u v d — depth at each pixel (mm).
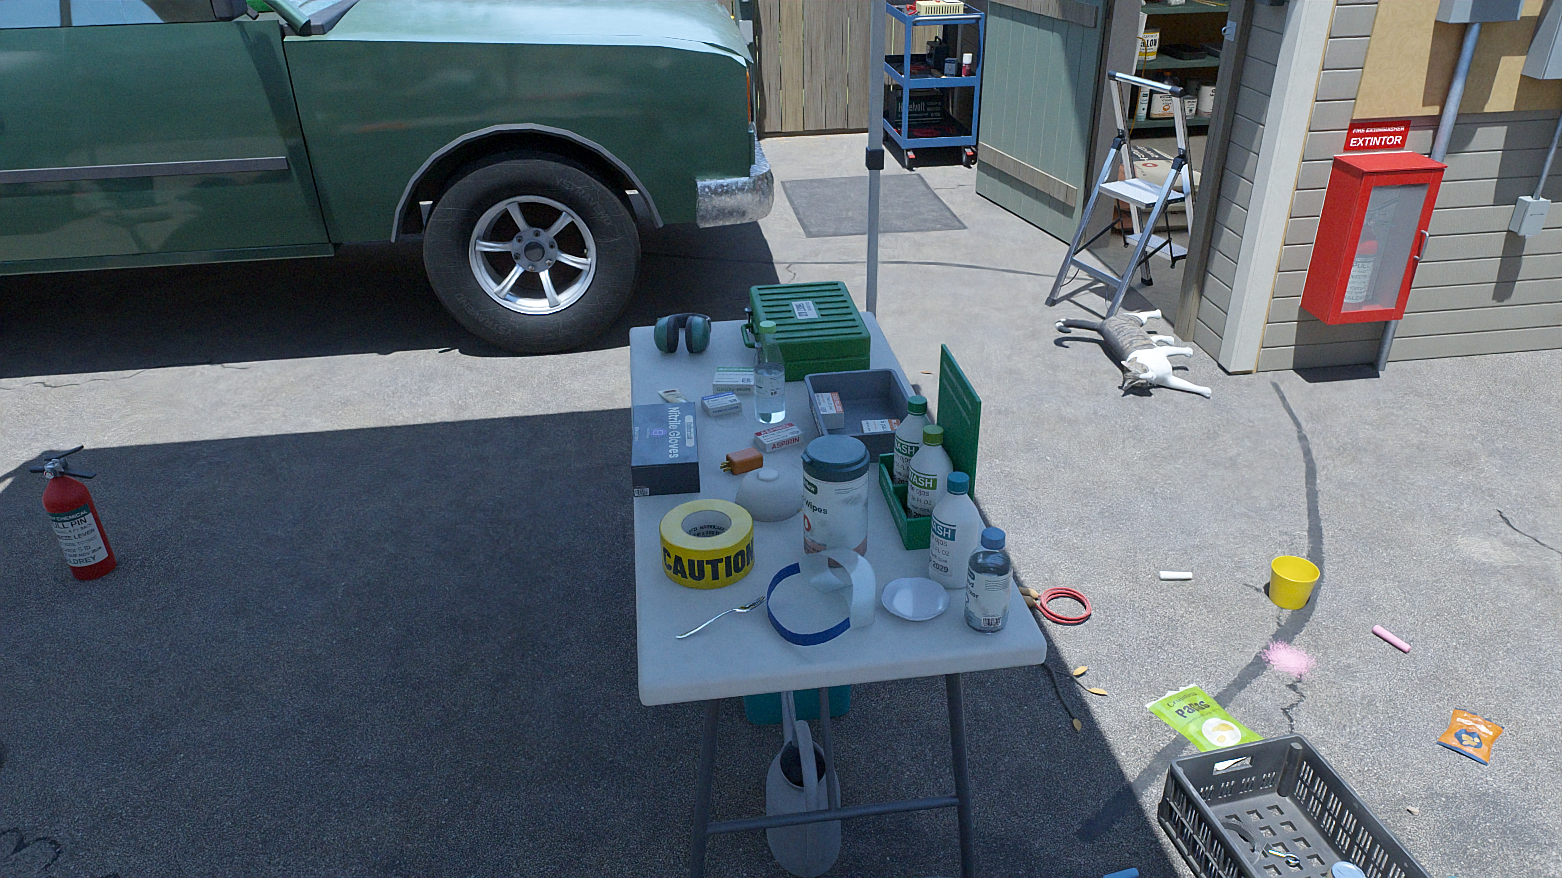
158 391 4034
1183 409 3789
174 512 3310
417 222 4397
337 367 4192
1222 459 3490
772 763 2176
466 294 4079
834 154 6790
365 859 2181
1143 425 3694
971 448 1732
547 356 4250
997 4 5470
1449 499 3266
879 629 1626
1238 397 3861
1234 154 3871
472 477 3463
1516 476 3374
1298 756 2210
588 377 4082
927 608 1656
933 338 4343
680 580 1720
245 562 3077
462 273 4045
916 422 1853
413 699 2581
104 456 3616
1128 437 3623
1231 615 2807
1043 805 2274
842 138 7127
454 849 2199
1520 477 3368
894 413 2208
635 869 2150
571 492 3376
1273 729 2454
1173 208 5362
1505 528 3129
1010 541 3110
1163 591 2898
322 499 3362
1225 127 3867
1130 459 3499
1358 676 2600
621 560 3058
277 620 2848
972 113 6881
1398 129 3634
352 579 2999
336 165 3787
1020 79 5400
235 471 3518
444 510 3297
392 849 2201
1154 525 3170
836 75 7025
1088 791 2305
